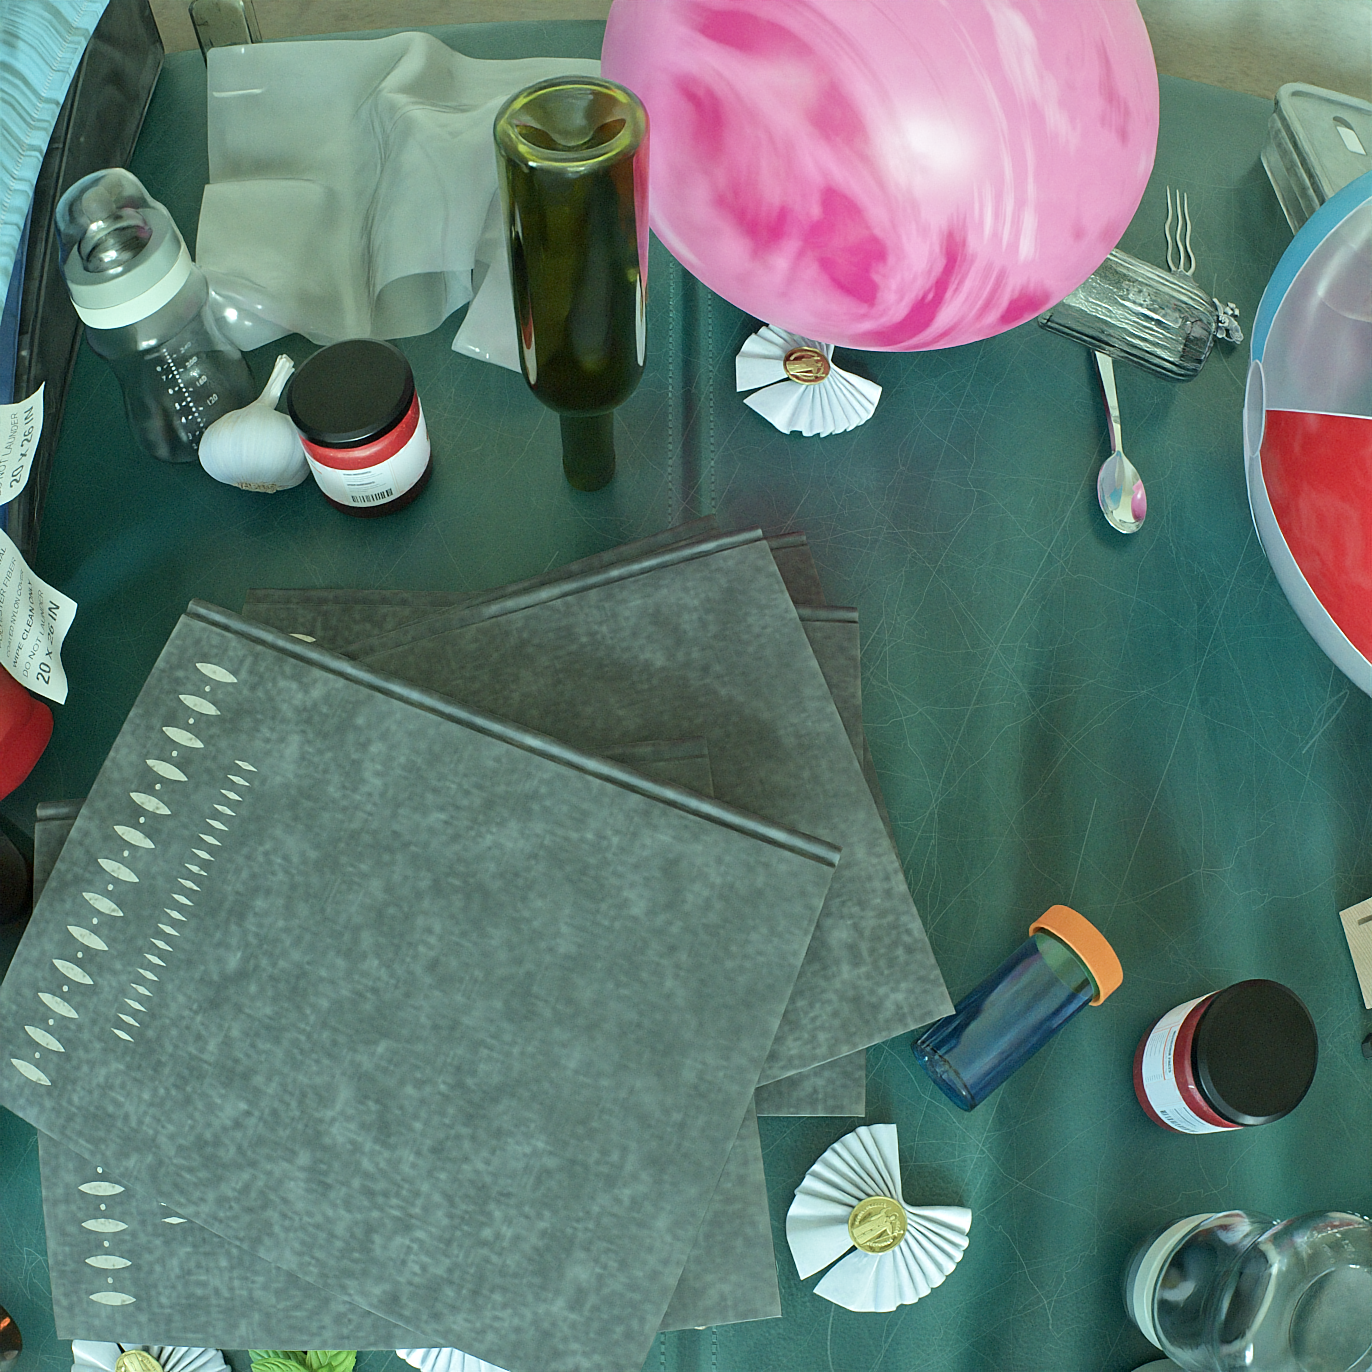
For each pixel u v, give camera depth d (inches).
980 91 17.22
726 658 21.08
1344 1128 20.33
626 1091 17.22
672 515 24.88
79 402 25.90
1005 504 25.24
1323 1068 20.85
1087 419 26.18
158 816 18.57
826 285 20.66
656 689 20.84
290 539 24.54
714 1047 17.49
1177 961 21.59
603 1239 16.38
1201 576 24.81
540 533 24.67
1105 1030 21.11
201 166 28.92
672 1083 17.27
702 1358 18.84
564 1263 16.23
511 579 24.27
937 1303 19.14
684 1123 17.05
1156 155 29.89
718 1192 17.22
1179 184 29.47
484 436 25.51
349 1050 17.31
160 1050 17.17
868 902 19.53
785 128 18.23
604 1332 15.85
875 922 19.41
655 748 19.85
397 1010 17.57
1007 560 24.74
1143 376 26.74
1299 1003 18.12
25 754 21.43
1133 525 24.85
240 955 17.79
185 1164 16.52
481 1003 17.65
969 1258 19.50
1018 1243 19.78
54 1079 16.88
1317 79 39.97
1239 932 21.78
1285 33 38.04
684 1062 17.39
